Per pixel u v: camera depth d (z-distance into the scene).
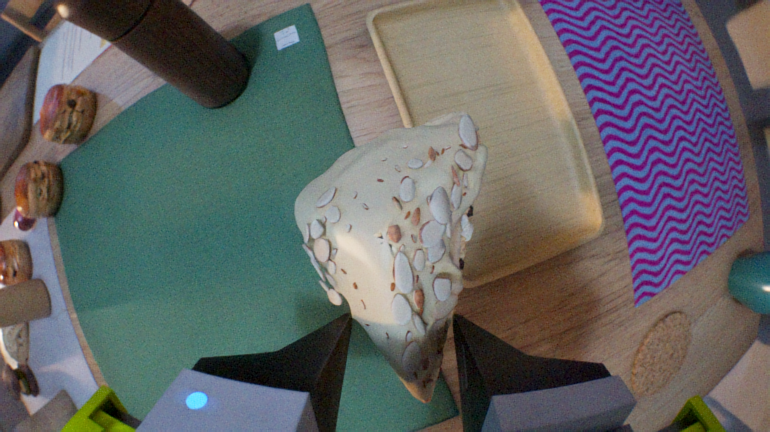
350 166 0.118
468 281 0.203
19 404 0.549
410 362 0.093
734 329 0.211
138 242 0.231
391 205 0.098
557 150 0.213
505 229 0.215
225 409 0.056
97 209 0.232
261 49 0.225
